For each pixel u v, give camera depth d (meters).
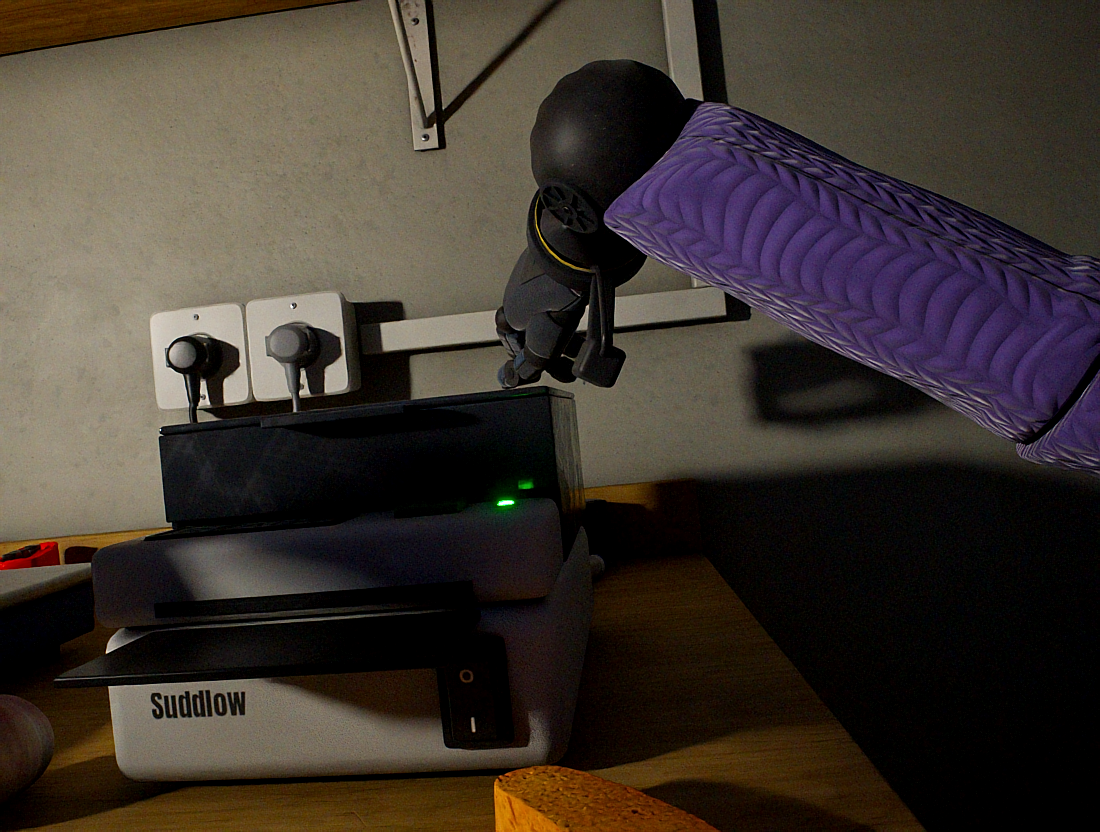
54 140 0.692
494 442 0.311
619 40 0.664
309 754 0.265
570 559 0.349
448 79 0.672
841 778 0.242
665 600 0.491
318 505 0.319
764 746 0.271
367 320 0.674
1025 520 0.641
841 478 0.650
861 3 0.652
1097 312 0.243
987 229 0.265
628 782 0.255
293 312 0.632
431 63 0.669
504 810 0.221
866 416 0.649
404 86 0.674
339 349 0.630
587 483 0.662
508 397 0.311
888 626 0.647
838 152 0.652
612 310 0.370
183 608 0.270
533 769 0.233
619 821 0.198
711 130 0.291
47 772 0.307
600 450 0.662
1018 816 0.639
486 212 0.669
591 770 0.267
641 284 0.661
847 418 0.650
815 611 0.650
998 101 0.645
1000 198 0.644
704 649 0.386
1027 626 0.640
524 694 0.257
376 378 0.673
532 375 0.482
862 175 0.275
